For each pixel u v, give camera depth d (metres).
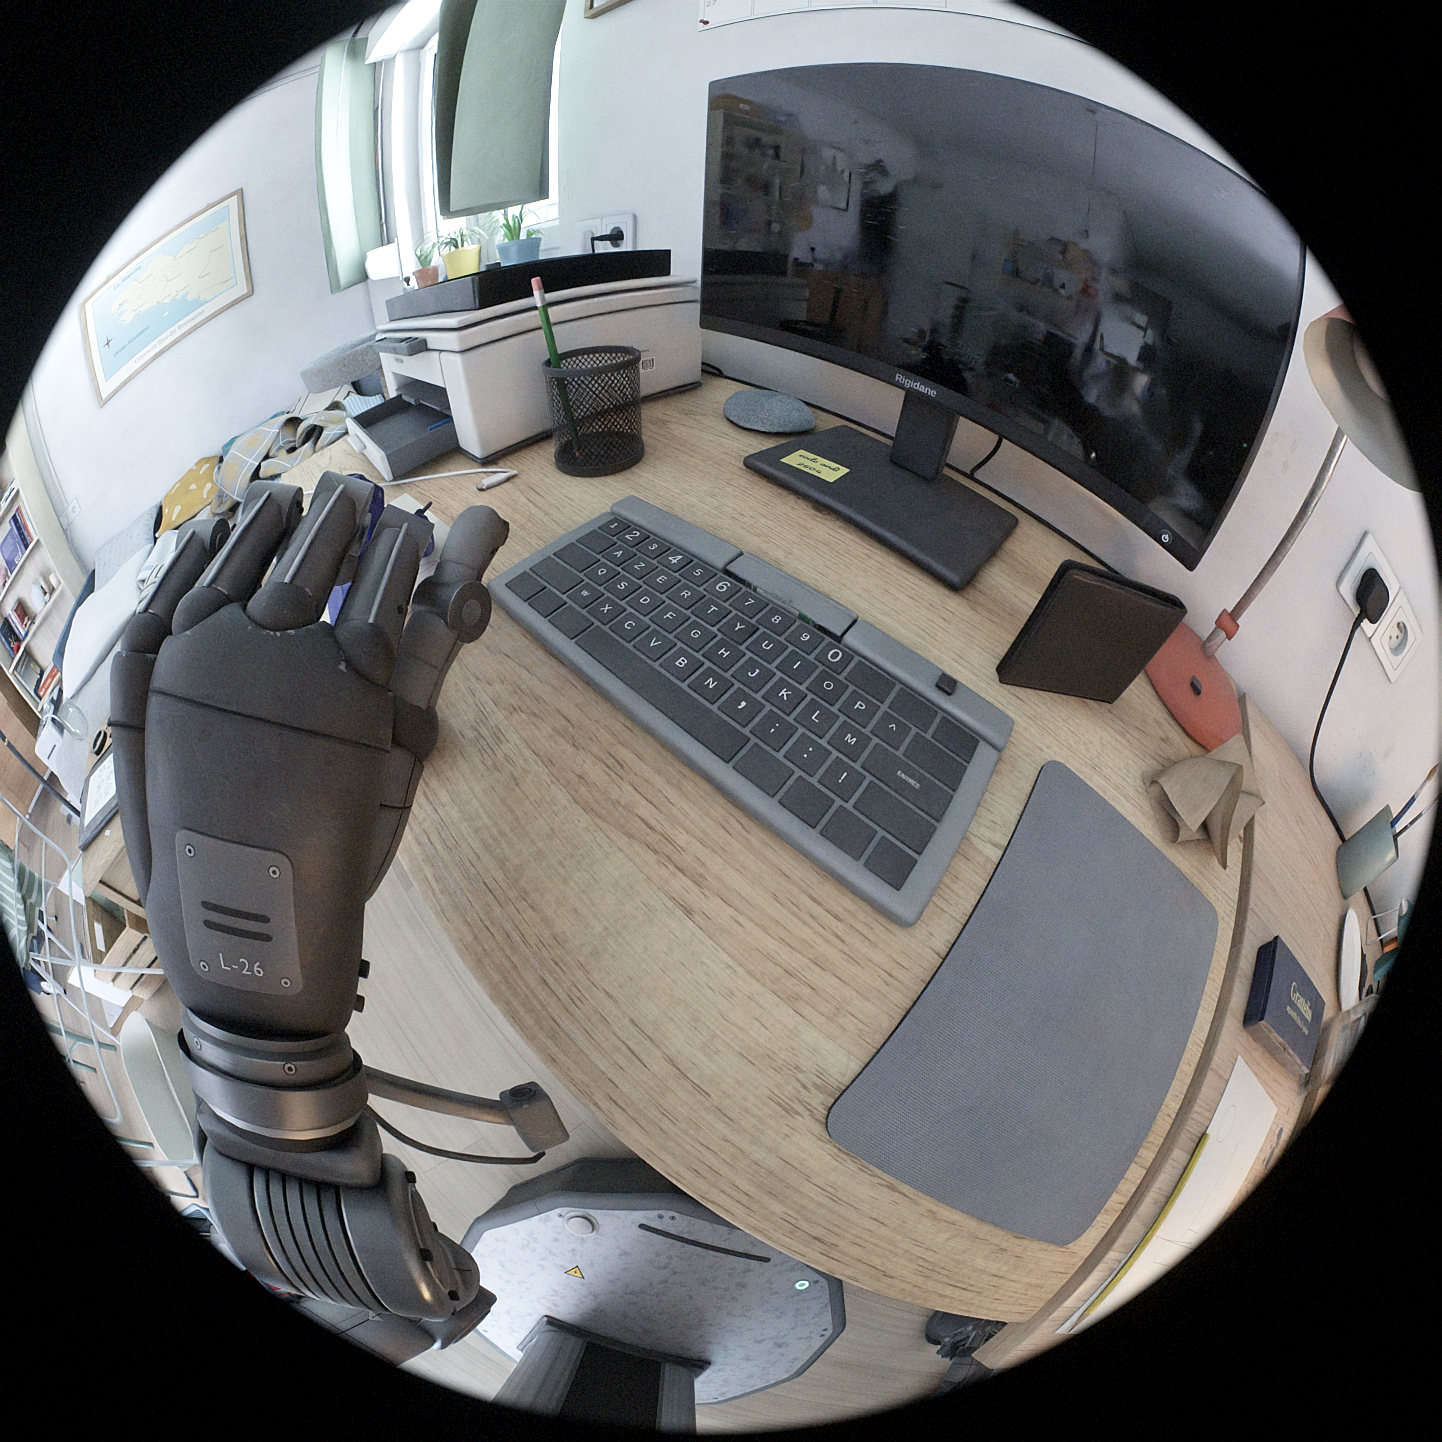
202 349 0.814
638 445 0.377
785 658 0.235
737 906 0.177
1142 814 0.194
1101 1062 0.112
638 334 0.410
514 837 0.189
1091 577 0.179
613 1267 0.261
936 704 0.223
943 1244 0.072
